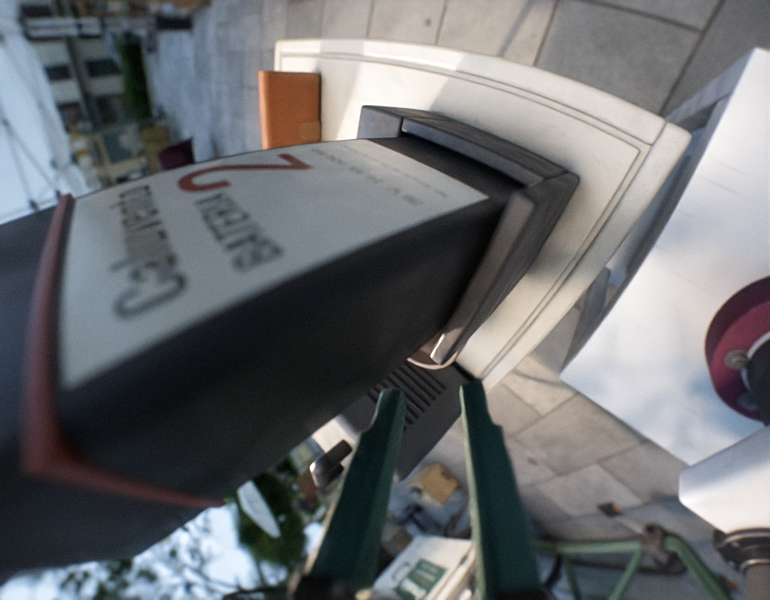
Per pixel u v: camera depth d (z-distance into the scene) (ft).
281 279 0.182
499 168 0.490
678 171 1.332
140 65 17.909
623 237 0.590
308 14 3.544
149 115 21.832
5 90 3.999
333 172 0.340
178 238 0.193
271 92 0.976
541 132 0.630
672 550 1.702
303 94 1.080
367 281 0.213
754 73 0.332
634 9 1.231
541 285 0.832
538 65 2.026
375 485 0.256
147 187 0.247
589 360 1.102
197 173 0.287
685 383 0.776
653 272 0.775
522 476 4.744
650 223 1.655
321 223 0.242
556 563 3.956
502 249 0.349
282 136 1.133
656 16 1.156
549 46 1.858
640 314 0.861
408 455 0.917
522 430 4.275
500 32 2.075
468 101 0.729
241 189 0.269
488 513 0.196
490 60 0.619
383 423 0.359
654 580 2.917
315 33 3.670
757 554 0.269
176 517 0.192
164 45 11.246
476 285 0.404
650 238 0.830
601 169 0.562
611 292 2.489
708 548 2.073
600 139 0.530
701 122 0.752
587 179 0.599
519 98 0.624
